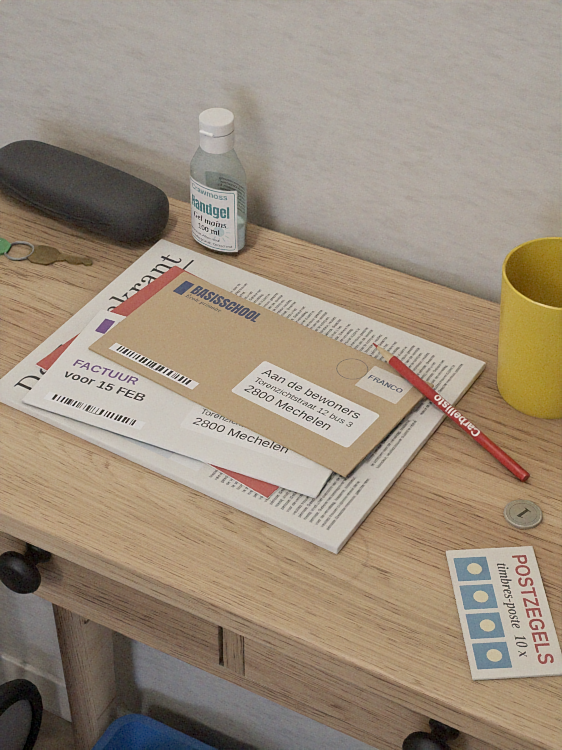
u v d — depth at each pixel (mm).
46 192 1225
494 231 1159
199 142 1251
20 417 1075
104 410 1066
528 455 1049
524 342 1038
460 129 1121
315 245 1226
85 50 1253
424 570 971
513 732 883
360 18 1107
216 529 997
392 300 1174
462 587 958
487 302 1172
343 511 1001
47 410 1072
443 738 964
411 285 1188
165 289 1163
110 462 1042
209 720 1757
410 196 1179
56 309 1164
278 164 1224
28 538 1011
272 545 986
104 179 1223
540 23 1040
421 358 1114
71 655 1646
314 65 1151
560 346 1027
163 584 966
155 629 1072
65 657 1654
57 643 1822
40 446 1053
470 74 1089
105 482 1028
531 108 1081
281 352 1109
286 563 975
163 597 975
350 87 1146
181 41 1199
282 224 1259
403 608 948
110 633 1655
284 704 1052
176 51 1208
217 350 1110
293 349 1111
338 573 969
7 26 1280
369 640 929
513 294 1023
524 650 922
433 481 1030
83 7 1228
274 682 1039
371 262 1211
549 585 962
